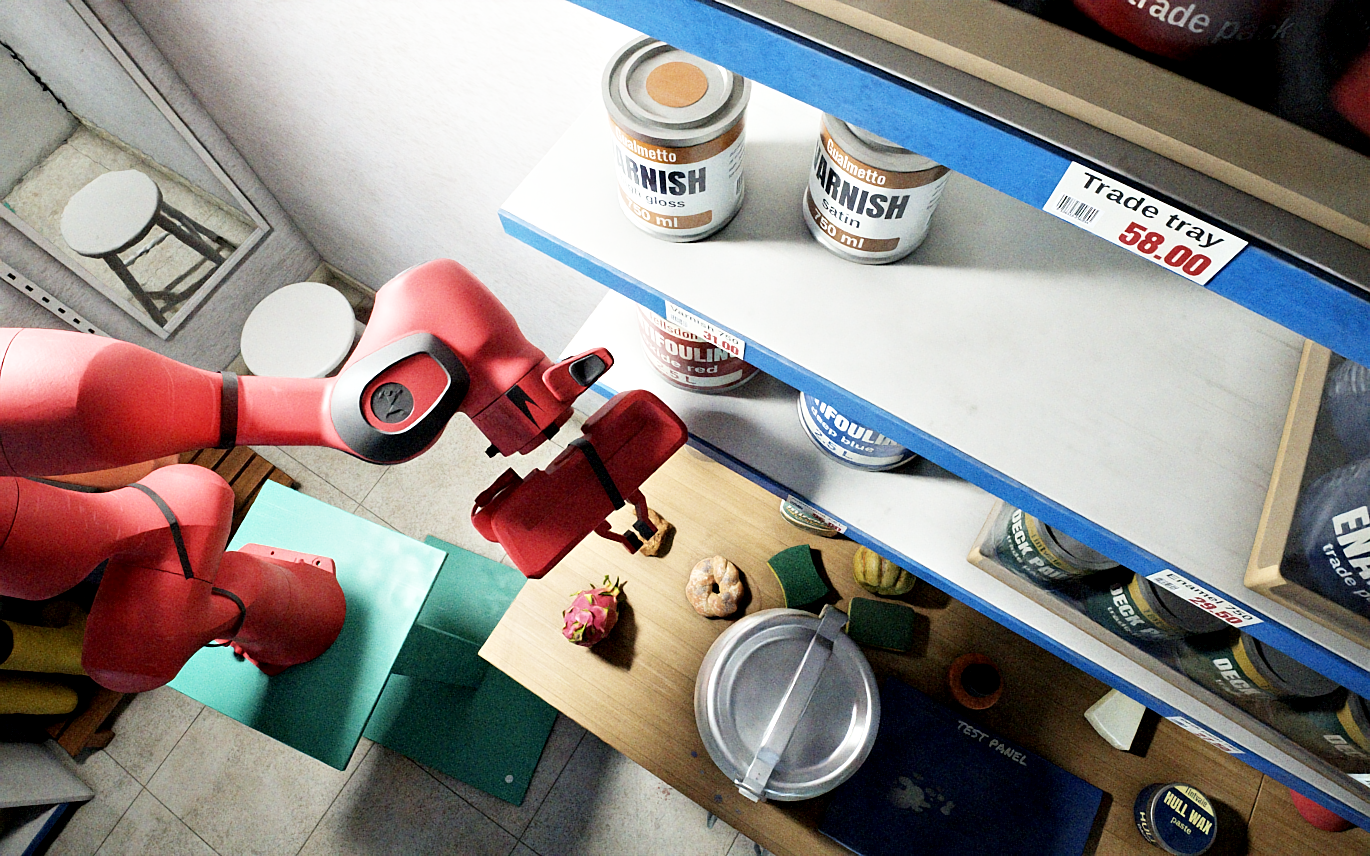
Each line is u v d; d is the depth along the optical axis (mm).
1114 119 286
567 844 1835
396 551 1184
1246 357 562
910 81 306
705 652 1153
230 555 957
